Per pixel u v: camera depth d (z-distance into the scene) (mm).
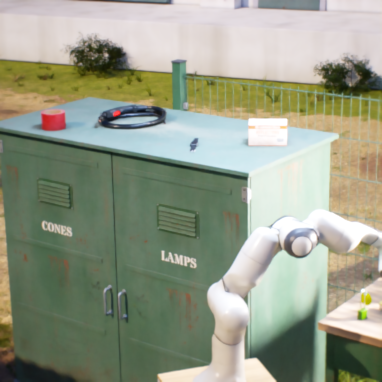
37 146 4581
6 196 4790
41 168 4601
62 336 4796
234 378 3460
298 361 4513
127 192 4321
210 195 4055
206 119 4719
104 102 5111
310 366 4619
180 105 5557
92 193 4446
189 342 4319
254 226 4018
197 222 4127
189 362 4347
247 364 3758
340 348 3876
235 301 3359
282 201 4169
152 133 4478
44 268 4754
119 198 4357
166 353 4410
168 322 4363
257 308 4140
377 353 3782
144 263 4363
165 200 4204
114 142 4336
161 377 3671
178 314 4317
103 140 4372
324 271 4582
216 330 3412
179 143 4302
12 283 4919
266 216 4082
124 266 4439
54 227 4645
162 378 3664
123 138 4400
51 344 4858
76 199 4515
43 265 4753
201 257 4163
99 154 4364
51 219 4644
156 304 4380
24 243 4795
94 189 4433
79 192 4493
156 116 4789
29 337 4943
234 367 3457
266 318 4214
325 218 3391
